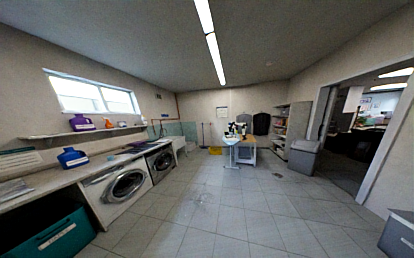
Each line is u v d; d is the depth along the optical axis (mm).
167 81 2108
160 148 1664
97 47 1064
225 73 1857
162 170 1654
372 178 973
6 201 548
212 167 2027
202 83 2336
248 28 923
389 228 670
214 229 905
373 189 981
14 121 800
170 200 1253
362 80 3405
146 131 2026
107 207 968
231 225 931
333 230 853
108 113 1395
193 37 995
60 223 697
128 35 935
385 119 6476
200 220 990
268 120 2635
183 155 2770
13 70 801
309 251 731
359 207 1043
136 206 1190
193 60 1390
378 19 896
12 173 788
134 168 1243
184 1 686
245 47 1177
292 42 1133
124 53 1178
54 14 727
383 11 825
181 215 1051
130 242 838
